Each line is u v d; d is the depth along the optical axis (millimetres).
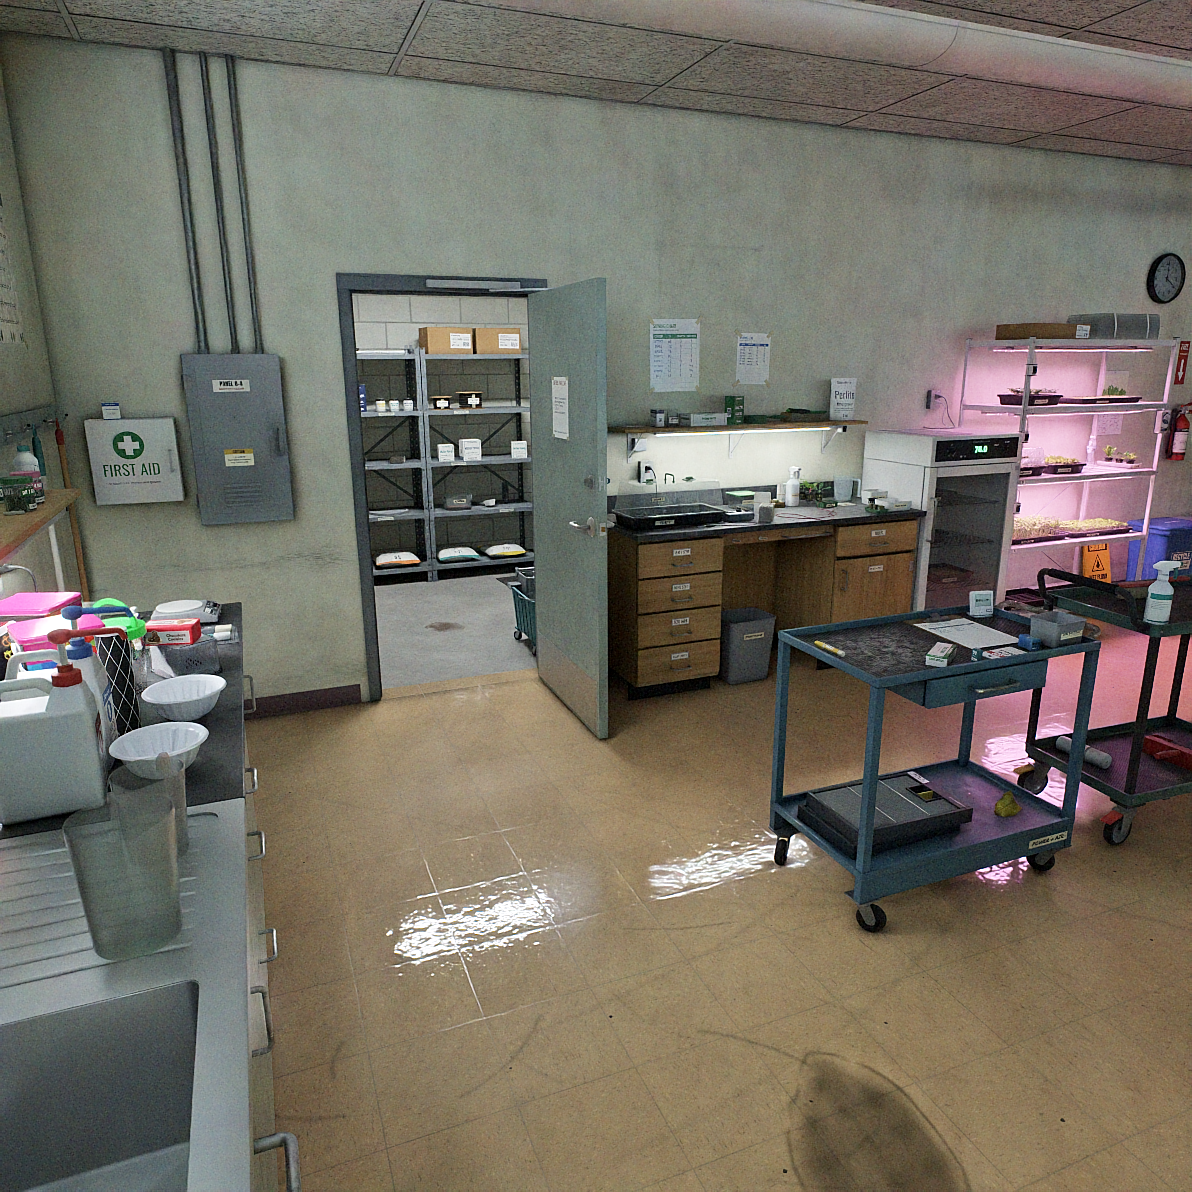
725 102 4290
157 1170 1169
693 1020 2298
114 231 3612
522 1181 1848
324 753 3901
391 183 3966
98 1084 1141
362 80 3823
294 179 3815
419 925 2697
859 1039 2230
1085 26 3360
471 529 7490
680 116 4396
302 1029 2277
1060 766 3290
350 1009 2346
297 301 3935
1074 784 2838
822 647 2716
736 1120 1994
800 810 2904
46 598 2132
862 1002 2359
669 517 4302
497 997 2387
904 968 2490
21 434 2972
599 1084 2096
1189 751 3294
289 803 3456
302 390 4032
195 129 3634
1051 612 2813
